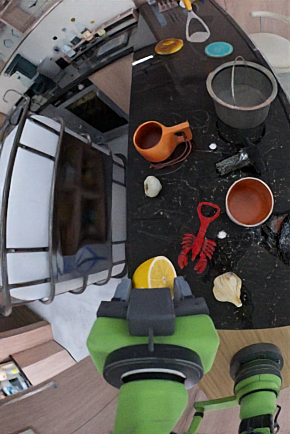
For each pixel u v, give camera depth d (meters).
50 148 0.709
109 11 0.768
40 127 0.665
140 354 0.066
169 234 0.365
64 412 0.298
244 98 0.338
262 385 0.157
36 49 0.951
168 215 0.374
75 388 0.538
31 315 2.197
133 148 0.456
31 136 0.630
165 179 0.395
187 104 0.407
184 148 0.388
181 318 0.103
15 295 0.478
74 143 0.814
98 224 0.915
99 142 1.992
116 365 0.063
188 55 0.440
